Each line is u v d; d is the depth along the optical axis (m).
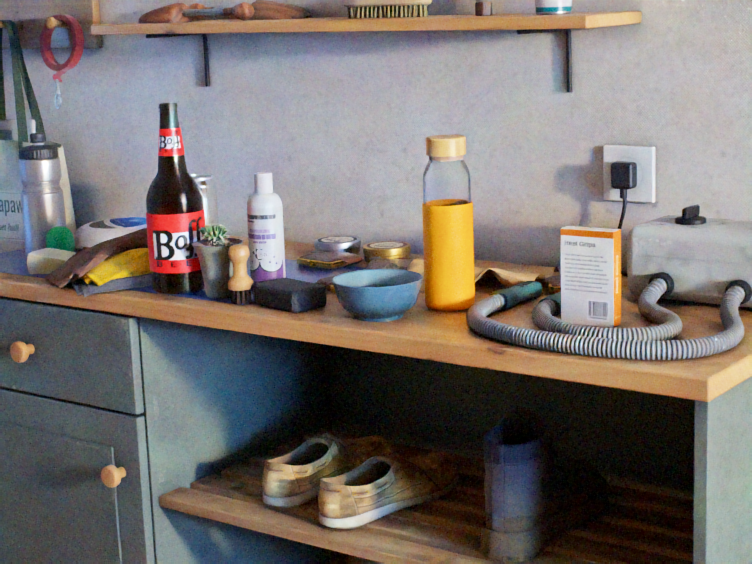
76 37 2.752
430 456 2.240
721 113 2.077
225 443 2.360
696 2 2.069
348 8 2.317
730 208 2.096
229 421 2.363
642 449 2.215
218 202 2.699
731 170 2.084
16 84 2.864
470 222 1.977
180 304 2.098
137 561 2.258
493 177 2.328
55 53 2.890
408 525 2.085
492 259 2.358
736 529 1.745
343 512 2.069
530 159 2.280
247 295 2.075
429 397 2.441
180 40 2.681
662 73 2.120
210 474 2.338
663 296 1.959
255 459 2.403
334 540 2.042
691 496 2.179
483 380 2.368
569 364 1.719
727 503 1.714
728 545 1.729
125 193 2.844
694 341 1.694
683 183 2.132
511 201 2.316
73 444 2.292
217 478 2.315
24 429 2.360
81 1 2.793
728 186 2.091
